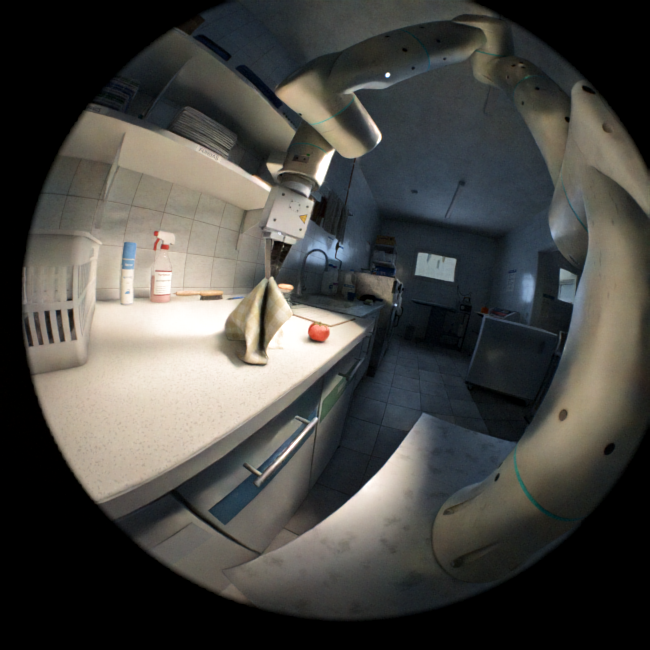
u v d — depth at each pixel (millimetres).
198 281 667
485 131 874
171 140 187
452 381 2025
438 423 269
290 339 433
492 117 647
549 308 1776
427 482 142
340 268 2198
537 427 63
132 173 220
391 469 169
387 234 4156
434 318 3587
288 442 305
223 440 118
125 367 118
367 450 924
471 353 3102
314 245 1598
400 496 124
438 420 279
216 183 484
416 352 3074
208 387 179
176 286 560
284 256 351
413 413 1366
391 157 1788
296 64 523
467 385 1911
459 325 3455
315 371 311
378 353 1970
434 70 463
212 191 550
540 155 721
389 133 1361
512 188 1466
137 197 285
